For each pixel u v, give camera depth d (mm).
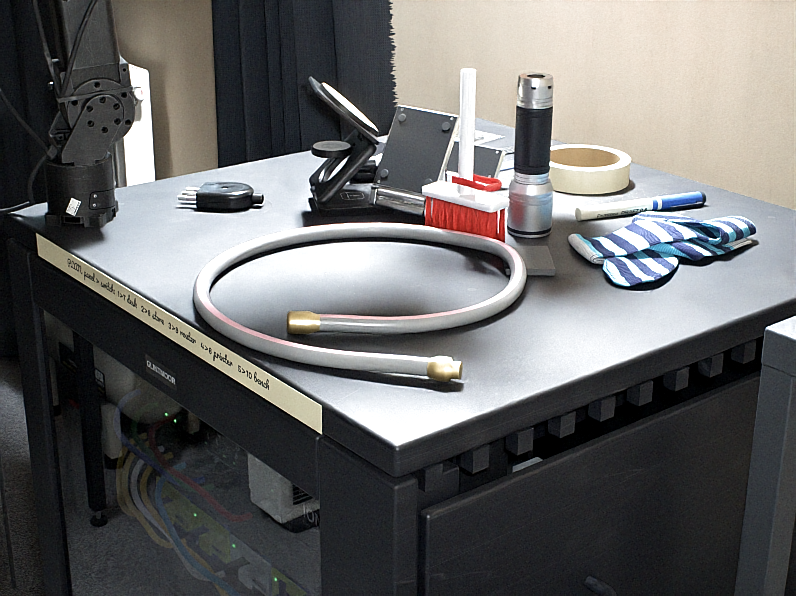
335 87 1747
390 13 1794
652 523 1013
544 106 1138
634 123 1494
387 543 843
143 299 1042
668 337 972
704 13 1383
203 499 1266
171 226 1200
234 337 951
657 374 959
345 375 907
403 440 820
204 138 2269
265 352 934
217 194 1239
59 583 1354
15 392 2850
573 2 1525
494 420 861
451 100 1735
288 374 908
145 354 1063
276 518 1158
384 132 1680
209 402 994
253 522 1196
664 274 1076
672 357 964
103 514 1358
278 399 910
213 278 1059
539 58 1590
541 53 1585
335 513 886
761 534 995
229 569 1211
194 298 1013
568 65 1554
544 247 1135
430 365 891
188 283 1067
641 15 1450
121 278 1077
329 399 872
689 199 1260
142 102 2321
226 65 1898
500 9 1623
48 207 1204
